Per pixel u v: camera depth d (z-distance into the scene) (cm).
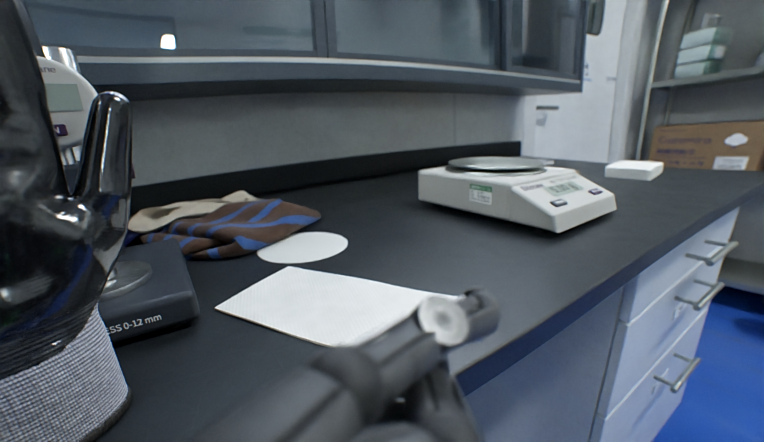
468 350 22.2
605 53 167.0
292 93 82.5
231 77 52.8
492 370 22.3
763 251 177.6
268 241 43.5
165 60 47.5
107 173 16.0
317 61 59.8
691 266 68.1
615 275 31.3
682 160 170.2
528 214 43.4
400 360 7.3
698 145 163.8
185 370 21.5
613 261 33.5
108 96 15.8
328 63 60.8
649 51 183.1
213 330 26.1
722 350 136.7
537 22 113.7
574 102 159.6
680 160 170.9
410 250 40.6
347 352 6.9
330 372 6.5
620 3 164.7
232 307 29.0
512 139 130.6
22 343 13.8
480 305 9.3
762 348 137.5
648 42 180.0
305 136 86.8
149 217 57.9
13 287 13.5
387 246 42.3
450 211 56.4
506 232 44.6
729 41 162.3
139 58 45.7
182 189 72.5
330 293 30.8
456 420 6.2
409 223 51.1
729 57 173.8
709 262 59.3
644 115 177.3
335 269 36.5
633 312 52.0
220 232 41.4
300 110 84.5
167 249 35.7
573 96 158.1
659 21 164.1
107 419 16.8
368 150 97.5
